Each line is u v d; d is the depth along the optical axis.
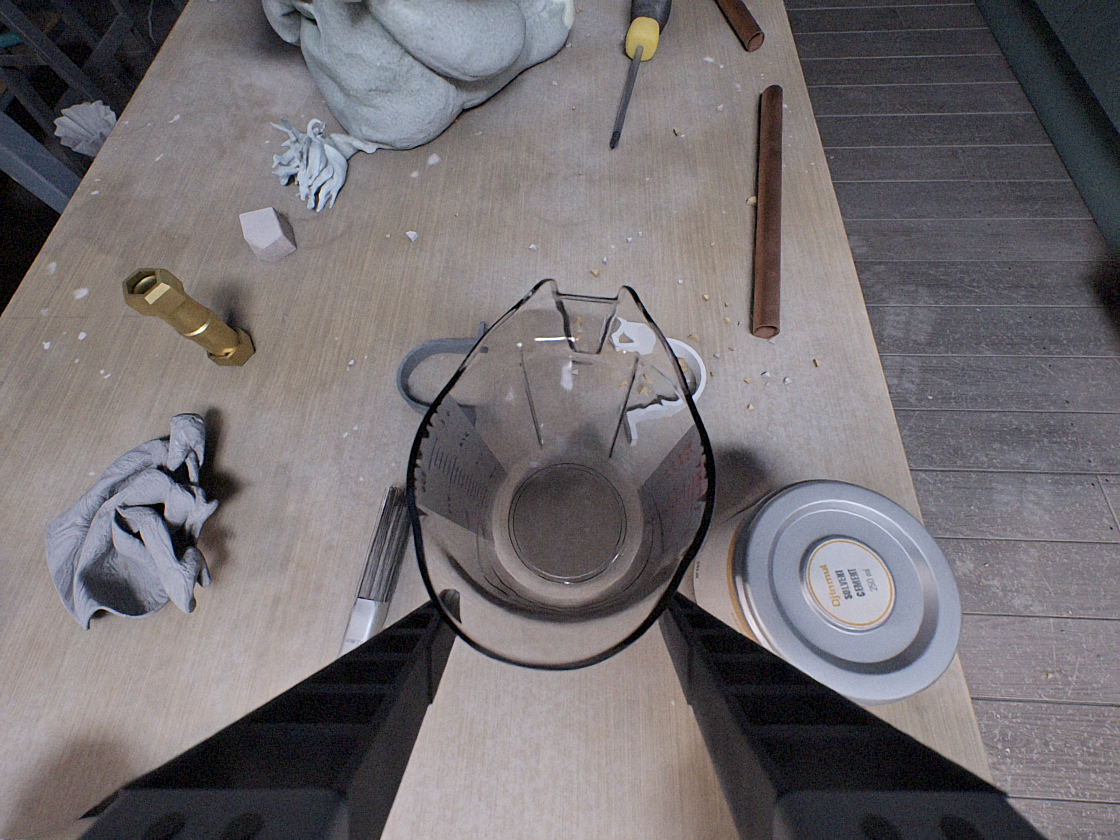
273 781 0.078
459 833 0.193
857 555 0.159
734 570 0.163
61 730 0.214
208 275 0.317
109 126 0.885
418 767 0.203
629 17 0.411
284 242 0.311
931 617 0.151
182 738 0.211
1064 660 0.818
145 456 0.255
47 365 0.294
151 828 0.060
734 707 0.083
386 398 0.274
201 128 0.378
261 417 0.273
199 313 0.250
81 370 0.291
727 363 0.273
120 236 0.335
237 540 0.245
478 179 0.341
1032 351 1.053
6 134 0.387
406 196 0.338
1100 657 0.815
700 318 0.286
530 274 0.305
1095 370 1.030
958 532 0.910
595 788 0.197
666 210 0.321
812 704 0.088
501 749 0.204
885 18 1.555
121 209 0.345
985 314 1.096
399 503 0.235
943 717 0.201
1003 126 1.335
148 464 0.258
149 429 0.273
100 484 0.249
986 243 1.177
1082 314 1.085
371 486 0.253
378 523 0.245
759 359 0.273
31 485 0.262
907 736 0.076
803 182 0.326
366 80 0.298
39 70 1.655
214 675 0.220
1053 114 1.296
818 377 0.267
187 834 0.059
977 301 1.111
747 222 0.314
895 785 0.077
